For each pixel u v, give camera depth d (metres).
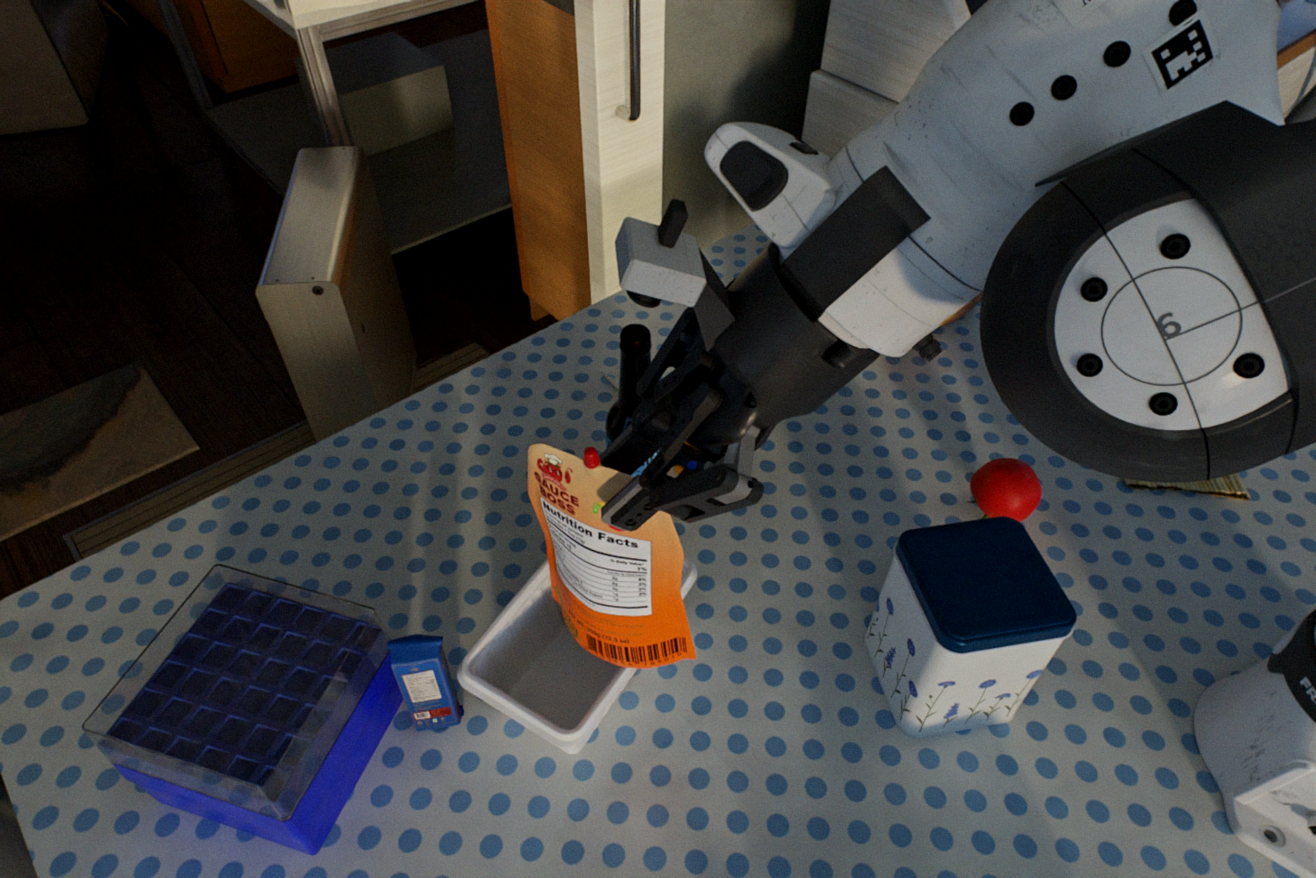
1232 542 0.834
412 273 2.553
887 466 0.897
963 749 0.689
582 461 0.493
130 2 3.696
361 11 1.801
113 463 2.015
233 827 0.641
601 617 0.572
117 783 0.666
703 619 0.768
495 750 0.684
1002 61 0.316
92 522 1.905
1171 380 0.237
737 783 0.668
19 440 2.063
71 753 0.682
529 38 1.767
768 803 0.658
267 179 2.533
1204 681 0.733
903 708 0.686
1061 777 0.675
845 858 0.632
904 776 0.673
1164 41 0.295
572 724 0.699
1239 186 0.225
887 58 1.328
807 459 0.903
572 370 0.996
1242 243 0.224
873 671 0.735
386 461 0.895
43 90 2.434
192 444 2.059
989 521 0.663
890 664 0.700
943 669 0.620
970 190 0.334
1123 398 0.245
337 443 0.913
